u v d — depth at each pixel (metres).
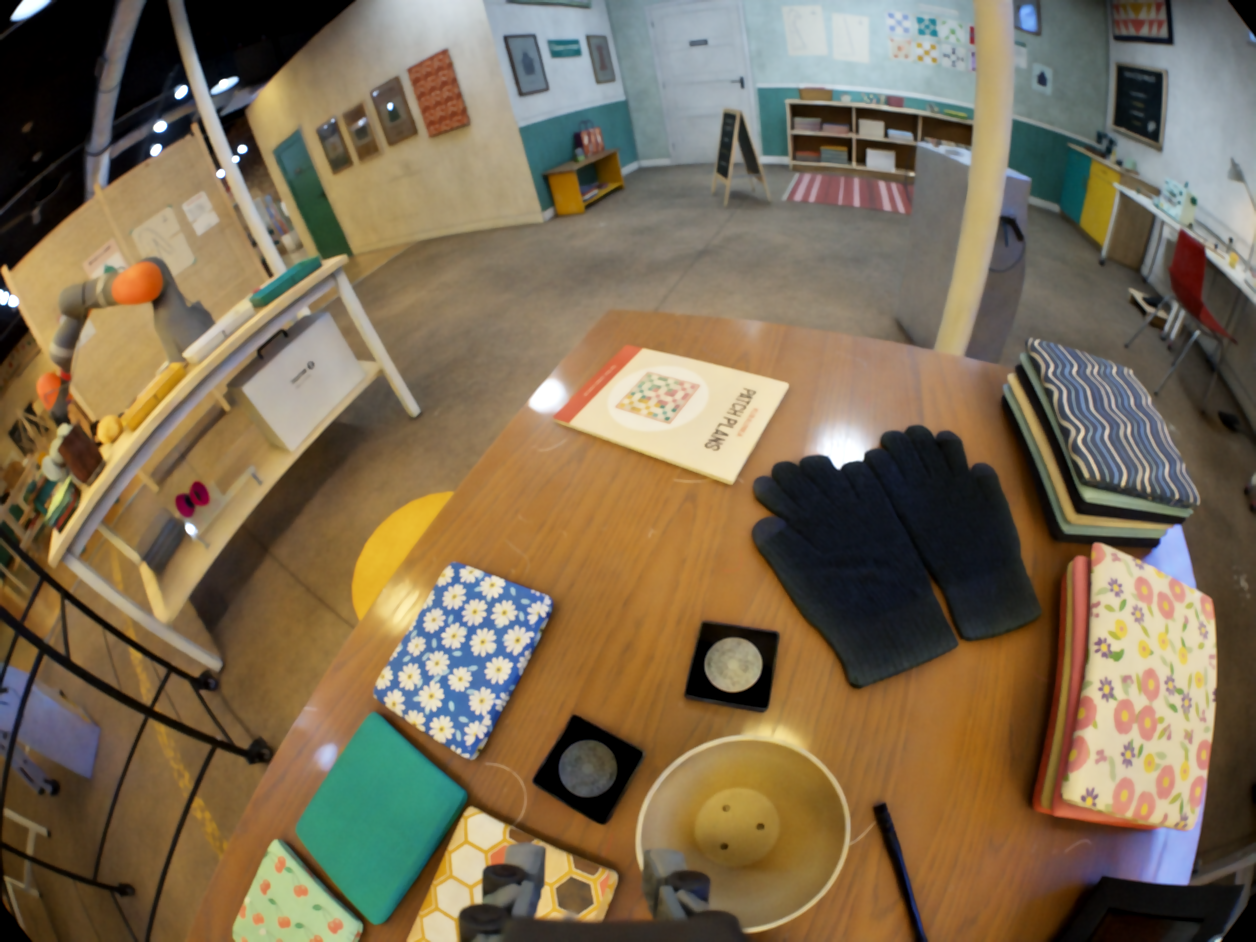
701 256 2.540
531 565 0.360
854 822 0.188
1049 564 0.256
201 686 1.009
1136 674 0.136
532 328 2.252
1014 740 0.186
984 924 0.109
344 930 0.152
